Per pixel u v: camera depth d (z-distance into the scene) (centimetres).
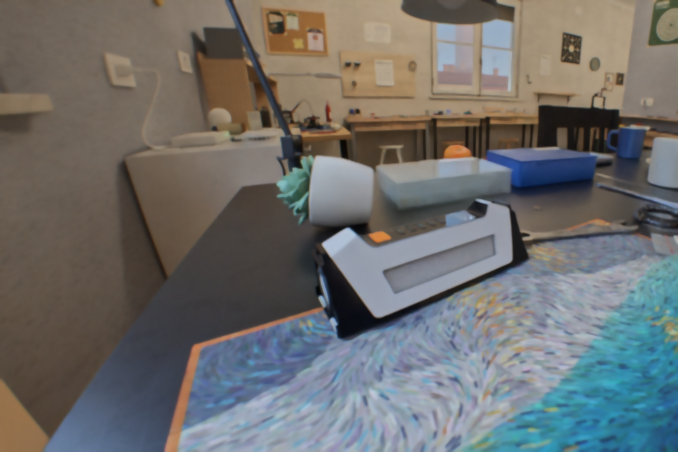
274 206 40.9
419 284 21.1
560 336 18.5
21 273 36.5
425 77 362.0
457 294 22.6
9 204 35.9
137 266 65.2
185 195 72.9
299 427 12.3
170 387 13.7
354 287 18.3
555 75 458.2
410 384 14.9
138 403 12.6
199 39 123.8
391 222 36.5
